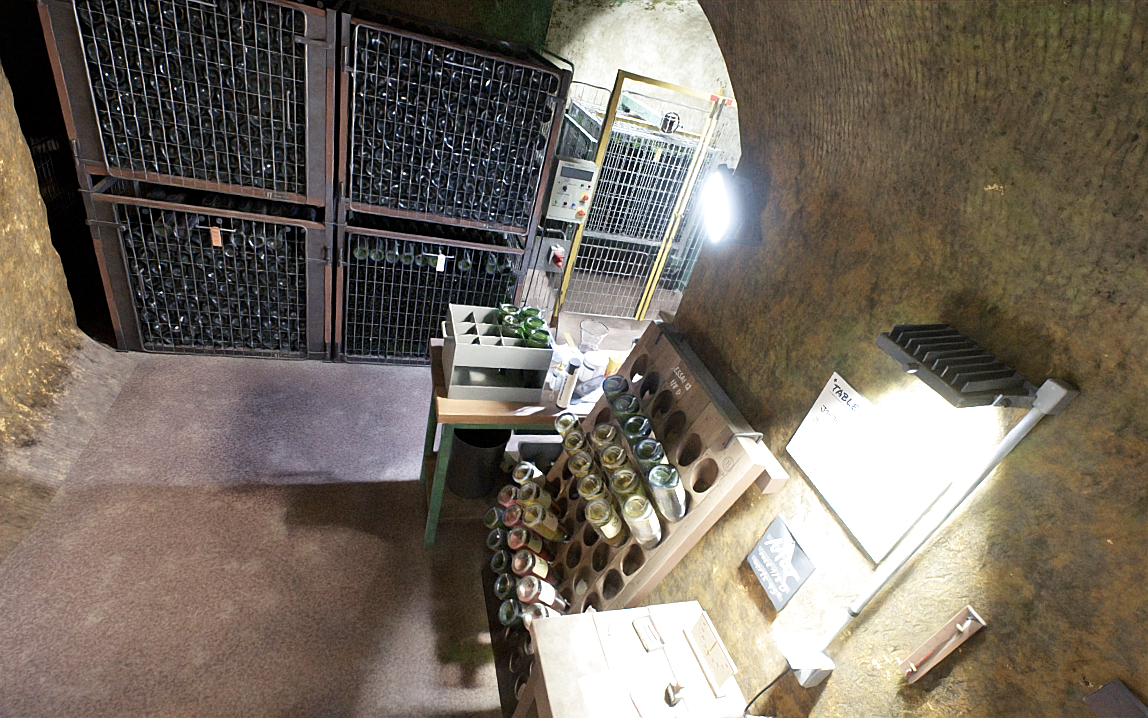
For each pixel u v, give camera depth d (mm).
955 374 938
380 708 2063
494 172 3226
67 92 2484
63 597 2103
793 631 1446
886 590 1200
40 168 3626
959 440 1074
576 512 2084
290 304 3359
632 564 2309
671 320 2257
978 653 1021
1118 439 851
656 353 1914
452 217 3253
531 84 2975
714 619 1767
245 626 2179
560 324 4838
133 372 3131
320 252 3196
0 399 2453
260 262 3188
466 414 2171
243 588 2298
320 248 3182
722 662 1512
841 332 1350
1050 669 916
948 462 1092
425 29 3367
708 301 1894
